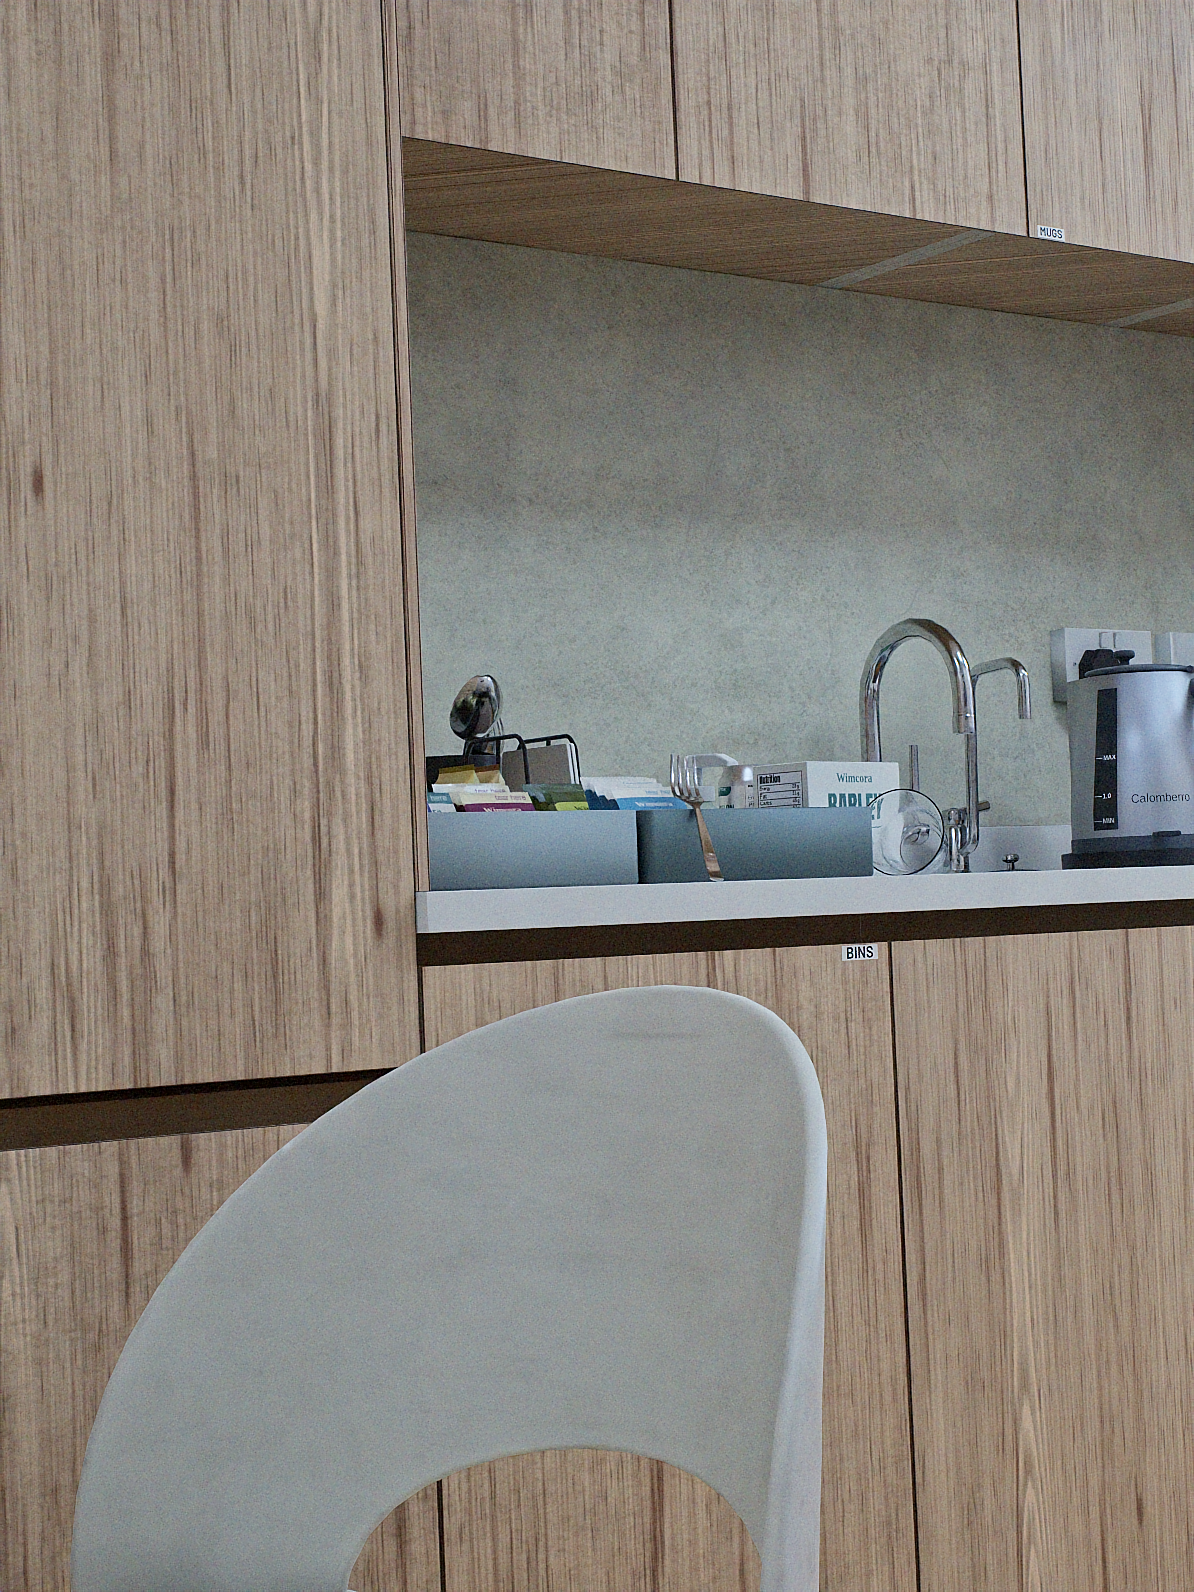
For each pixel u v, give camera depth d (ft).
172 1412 5.130
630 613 8.848
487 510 8.537
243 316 5.938
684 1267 4.830
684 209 8.313
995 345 9.915
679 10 7.783
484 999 6.207
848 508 9.441
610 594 8.804
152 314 5.806
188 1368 5.145
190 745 5.799
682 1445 4.751
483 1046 5.206
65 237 5.695
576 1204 5.053
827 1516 6.721
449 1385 5.113
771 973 6.716
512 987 6.255
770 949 6.719
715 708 9.036
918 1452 6.911
